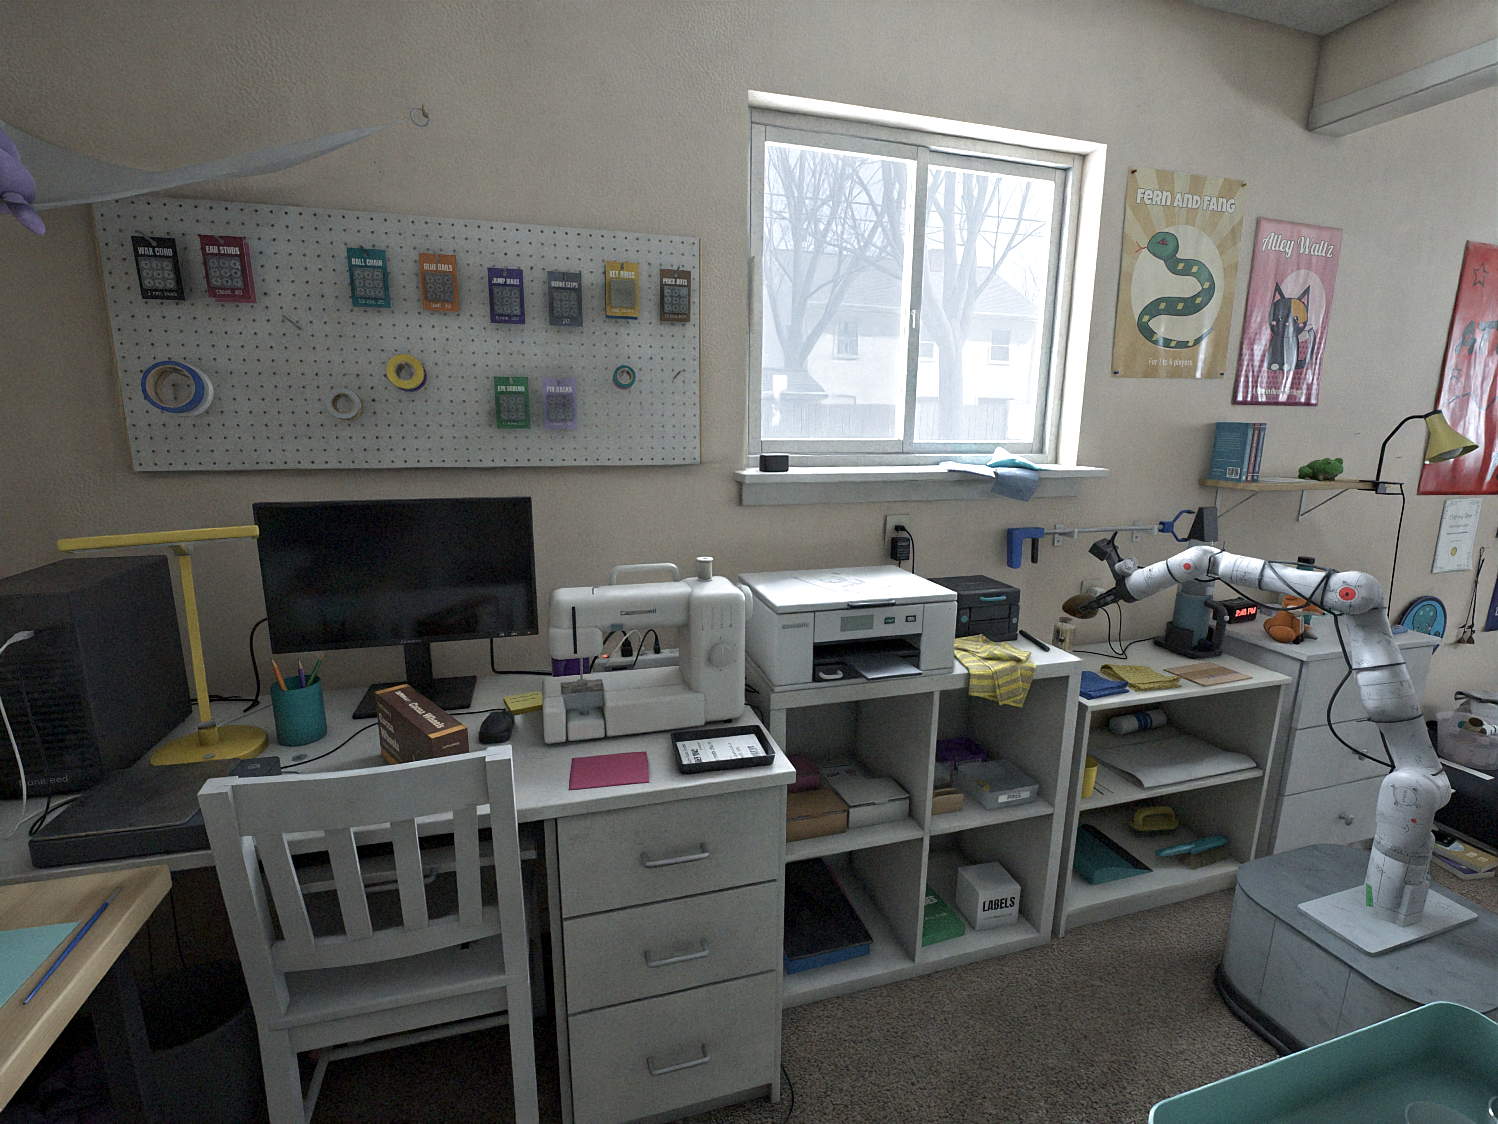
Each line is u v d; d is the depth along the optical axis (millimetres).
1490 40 1625
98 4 1229
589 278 1536
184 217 1308
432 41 1386
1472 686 2818
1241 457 2054
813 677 1467
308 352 1410
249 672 1516
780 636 1420
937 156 1848
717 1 1520
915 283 1874
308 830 941
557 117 1477
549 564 1656
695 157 1571
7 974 714
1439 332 2363
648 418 1632
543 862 1800
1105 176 1877
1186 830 2188
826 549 1856
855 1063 1470
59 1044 1473
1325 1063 645
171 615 1319
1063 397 2067
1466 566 2640
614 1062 1234
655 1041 1250
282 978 1037
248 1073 1301
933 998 1639
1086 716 1707
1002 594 1751
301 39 1325
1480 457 2541
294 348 1402
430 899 1290
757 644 1540
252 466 1421
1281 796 1989
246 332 1373
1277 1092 631
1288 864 1661
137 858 942
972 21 1690
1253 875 1620
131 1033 865
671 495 1708
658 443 1650
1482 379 2468
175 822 950
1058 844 1751
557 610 1268
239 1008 1377
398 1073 1431
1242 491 2241
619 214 1549
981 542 1991
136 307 1314
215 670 1496
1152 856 2057
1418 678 2056
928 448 2010
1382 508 2450
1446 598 2656
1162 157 1916
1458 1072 685
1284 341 2167
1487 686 2850
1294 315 2158
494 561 1447
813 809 1596
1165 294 2005
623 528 1690
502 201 1478
